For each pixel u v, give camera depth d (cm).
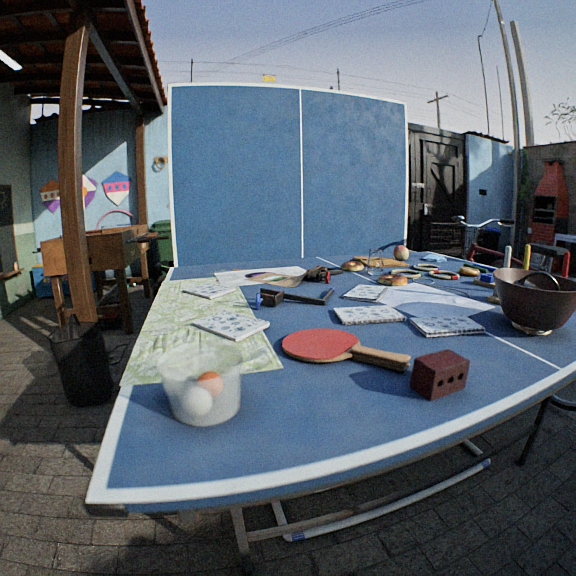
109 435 35.9
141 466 31.2
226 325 72.5
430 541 79.1
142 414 41.1
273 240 187.6
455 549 73.4
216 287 106.6
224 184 172.2
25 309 331.9
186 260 177.4
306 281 117.5
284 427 39.3
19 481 93.4
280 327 73.9
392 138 190.0
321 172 184.4
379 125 185.6
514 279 73.6
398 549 78.5
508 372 47.4
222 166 169.3
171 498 27.2
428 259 155.0
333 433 37.7
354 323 75.0
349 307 84.0
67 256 166.9
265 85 162.6
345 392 46.8
